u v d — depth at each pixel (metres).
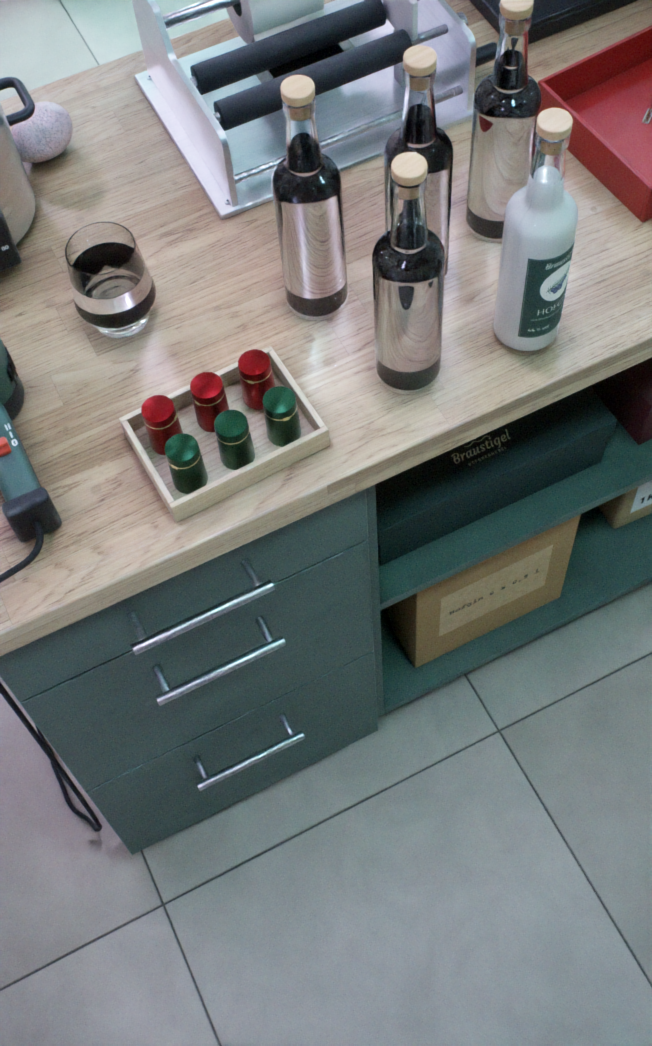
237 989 1.785
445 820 1.893
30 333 1.267
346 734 1.811
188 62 1.455
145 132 1.410
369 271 1.286
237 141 1.384
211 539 1.134
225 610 1.219
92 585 1.113
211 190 1.347
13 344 1.261
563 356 1.216
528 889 1.834
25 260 1.319
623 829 1.872
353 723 1.788
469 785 1.919
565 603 1.939
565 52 1.441
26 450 1.192
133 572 1.118
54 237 1.334
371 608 1.492
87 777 1.493
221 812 1.918
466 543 1.592
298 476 1.161
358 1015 1.758
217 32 1.492
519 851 1.863
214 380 1.148
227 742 1.617
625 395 1.624
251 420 1.189
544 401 1.224
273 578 1.308
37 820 1.928
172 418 1.135
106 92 1.447
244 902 1.846
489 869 1.852
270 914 1.835
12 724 2.012
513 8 1.072
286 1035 1.750
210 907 1.845
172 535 1.135
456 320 1.247
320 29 1.336
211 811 1.800
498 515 1.611
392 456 1.169
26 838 1.914
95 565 1.123
